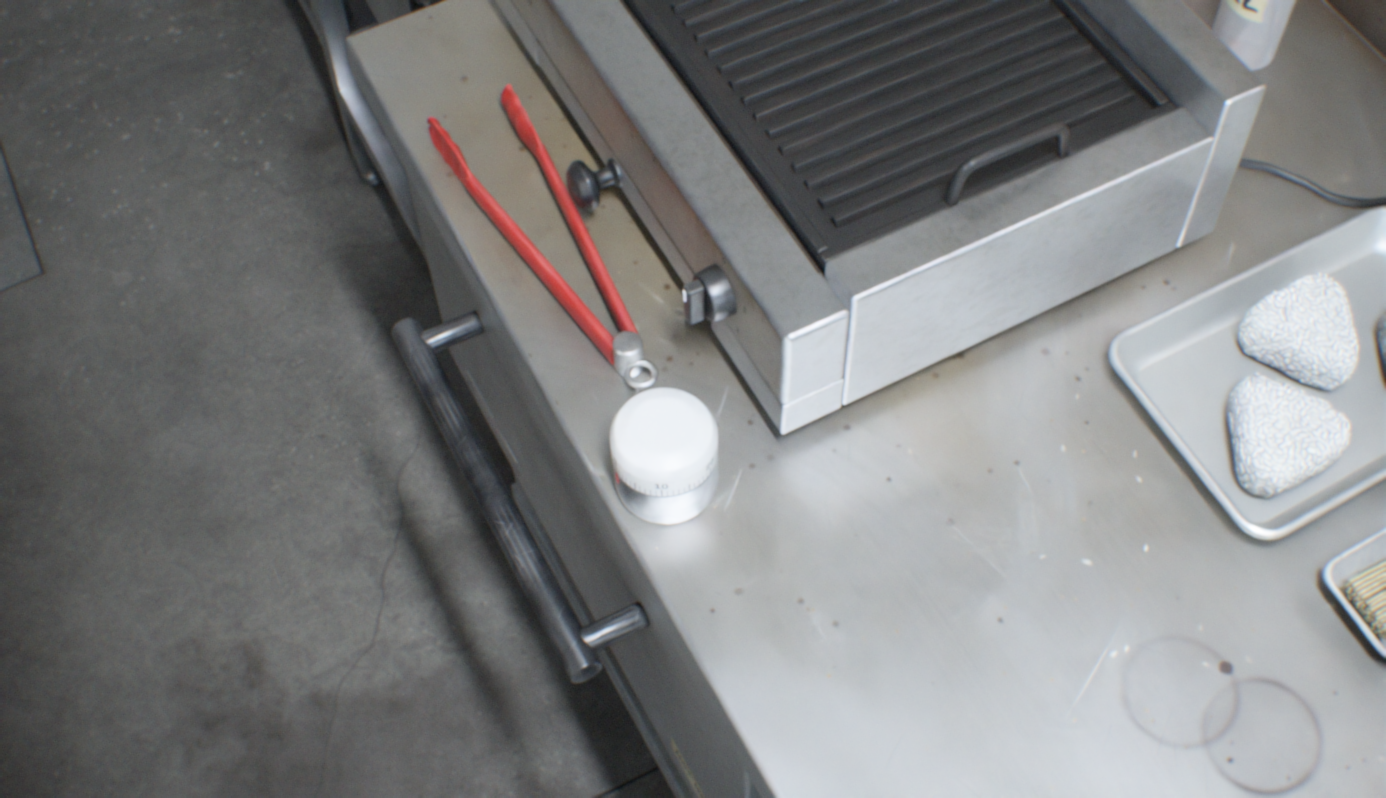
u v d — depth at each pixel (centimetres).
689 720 102.4
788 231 91.6
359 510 198.4
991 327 98.1
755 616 90.9
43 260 221.4
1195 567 92.1
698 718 99.0
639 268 104.8
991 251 90.9
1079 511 94.3
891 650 89.6
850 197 93.3
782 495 95.3
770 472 96.2
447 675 186.0
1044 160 93.6
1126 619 90.4
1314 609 90.4
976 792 84.9
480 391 129.3
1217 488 92.2
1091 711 87.3
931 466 96.2
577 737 181.6
